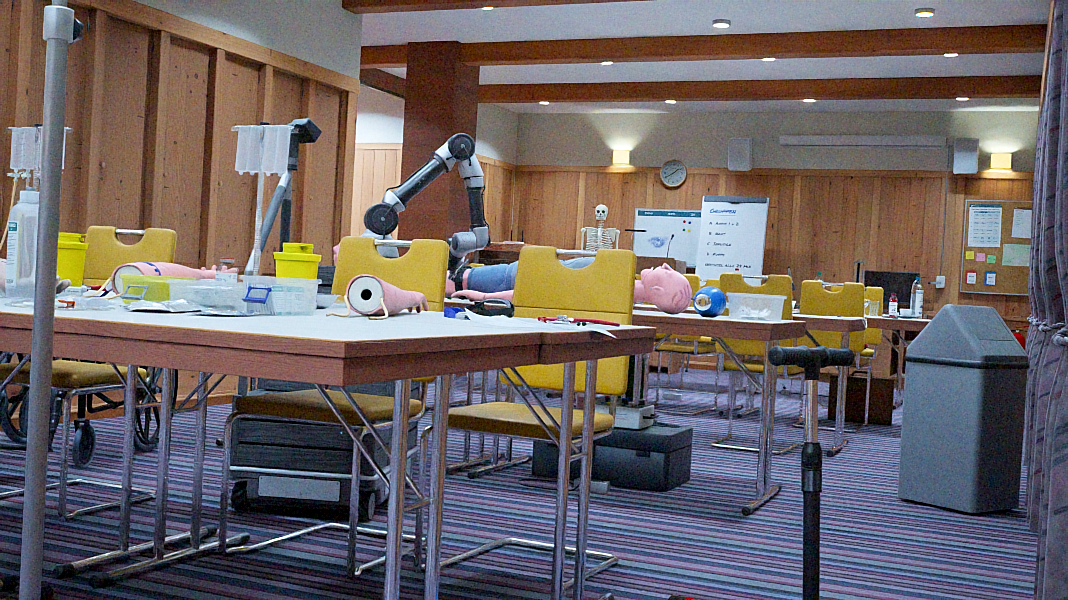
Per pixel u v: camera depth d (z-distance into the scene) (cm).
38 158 309.6
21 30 537.7
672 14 814.5
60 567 297.2
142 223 627.2
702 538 391.2
